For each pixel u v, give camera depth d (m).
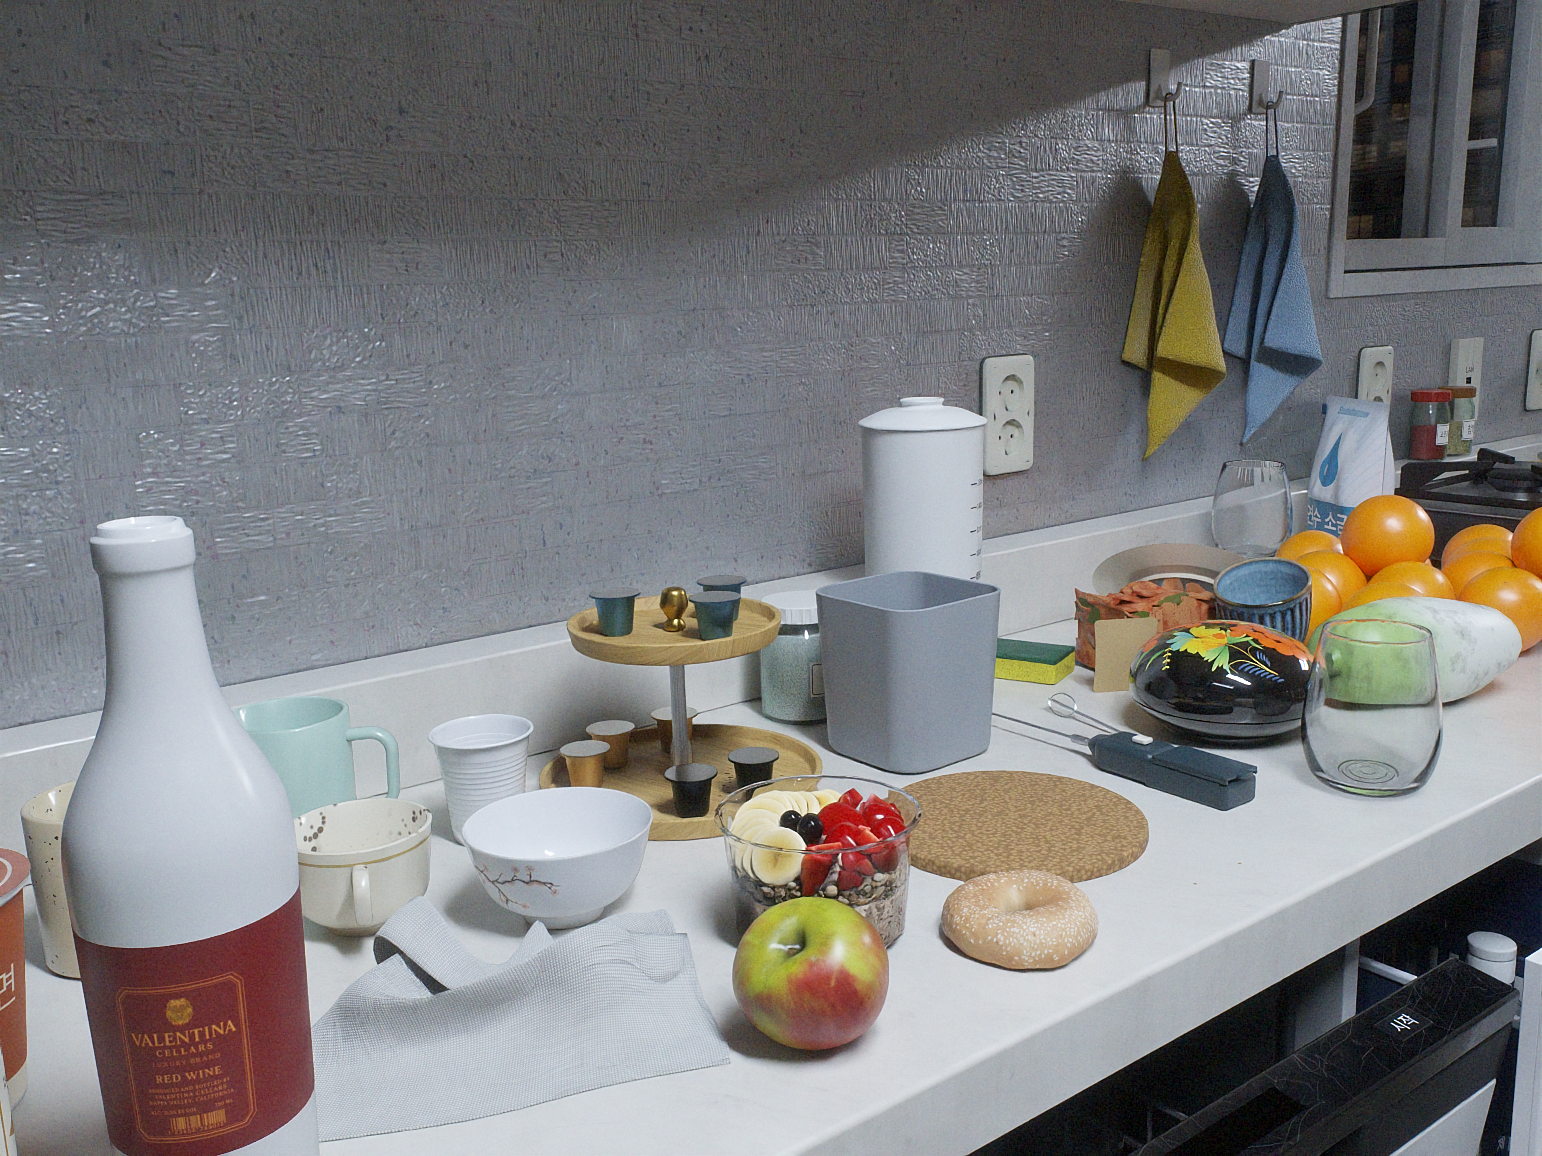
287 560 1.024
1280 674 1.048
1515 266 2.077
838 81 1.266
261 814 0.520
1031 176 1.436
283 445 1.010
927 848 0.879
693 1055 0.668
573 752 1.000
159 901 0.498
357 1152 0.605
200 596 0.990
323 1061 0.666
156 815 0.497
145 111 0.923
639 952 0.708
